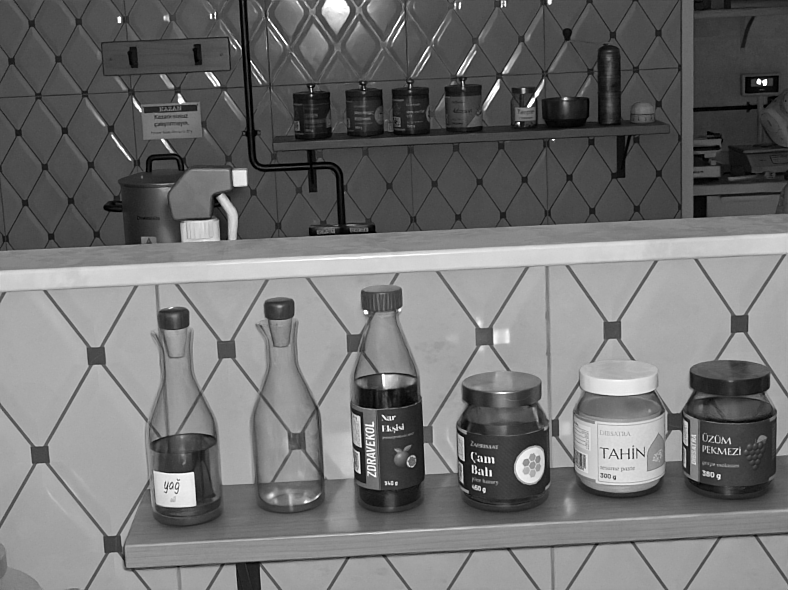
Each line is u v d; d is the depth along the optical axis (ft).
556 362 4.296
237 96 11.945
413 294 4.236
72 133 11.952
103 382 4.252
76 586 4.379
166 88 11.908
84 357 4.234
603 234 4.335
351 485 4.269
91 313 4.208
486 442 3.945
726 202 19.875
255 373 4.265
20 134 11.936
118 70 11.797
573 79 12.032
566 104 11.598
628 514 3.942
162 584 4.389
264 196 12.126
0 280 4.157
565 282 4.247
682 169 12.226
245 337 4.241
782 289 4.279
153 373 4.252
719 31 21.500
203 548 3.886
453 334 4.266
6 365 4.229
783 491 4.068
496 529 3.909
